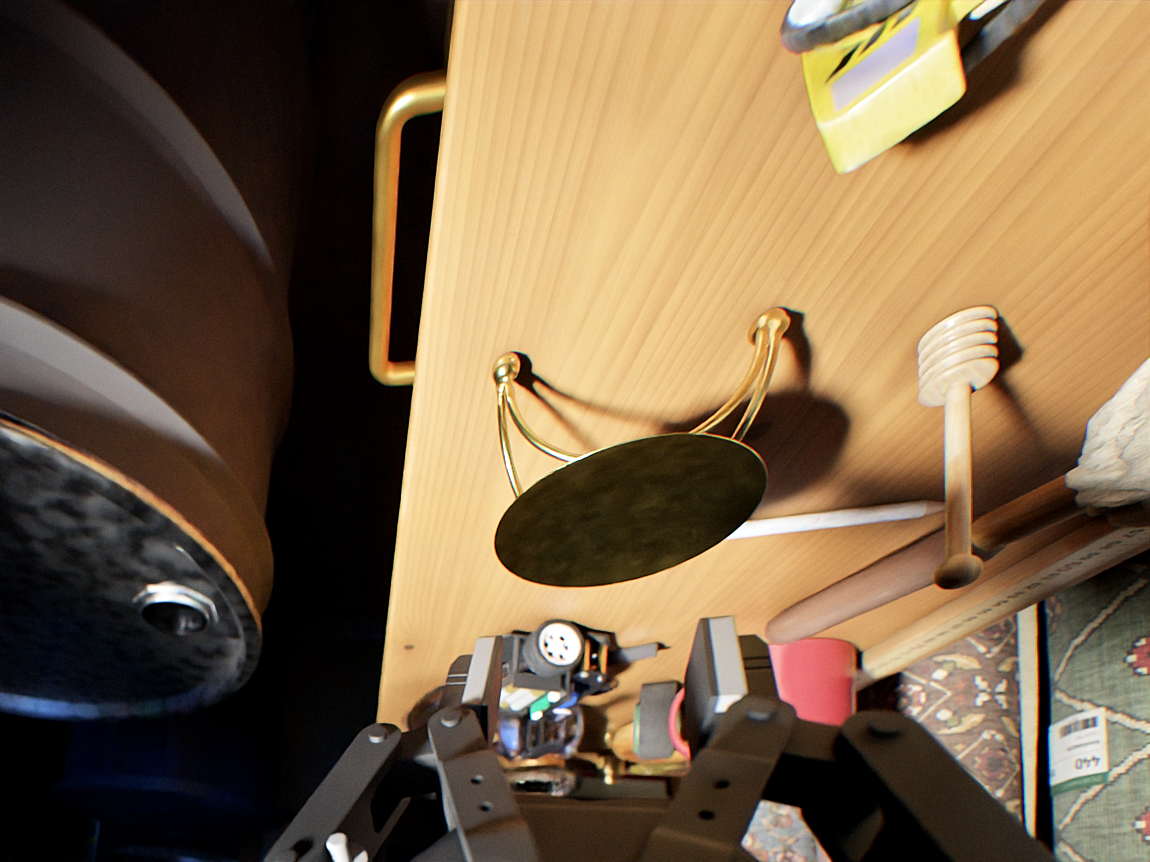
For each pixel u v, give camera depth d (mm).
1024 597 385
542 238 230
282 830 2187
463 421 313
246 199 553
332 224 1012
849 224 216
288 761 2214
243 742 1609
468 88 192
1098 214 206
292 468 1555
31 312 399
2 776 2458
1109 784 423
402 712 717
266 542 604
